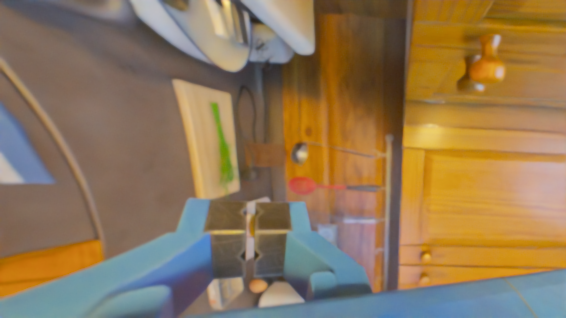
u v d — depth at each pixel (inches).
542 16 9.54
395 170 44.20
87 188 19.84
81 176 19.68
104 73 21.05
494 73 10.69
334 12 38.77
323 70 40.93
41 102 18.97
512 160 31.78
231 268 3.18
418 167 31.37
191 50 22.40
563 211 33.24
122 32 22.41
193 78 26.71
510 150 31.39
